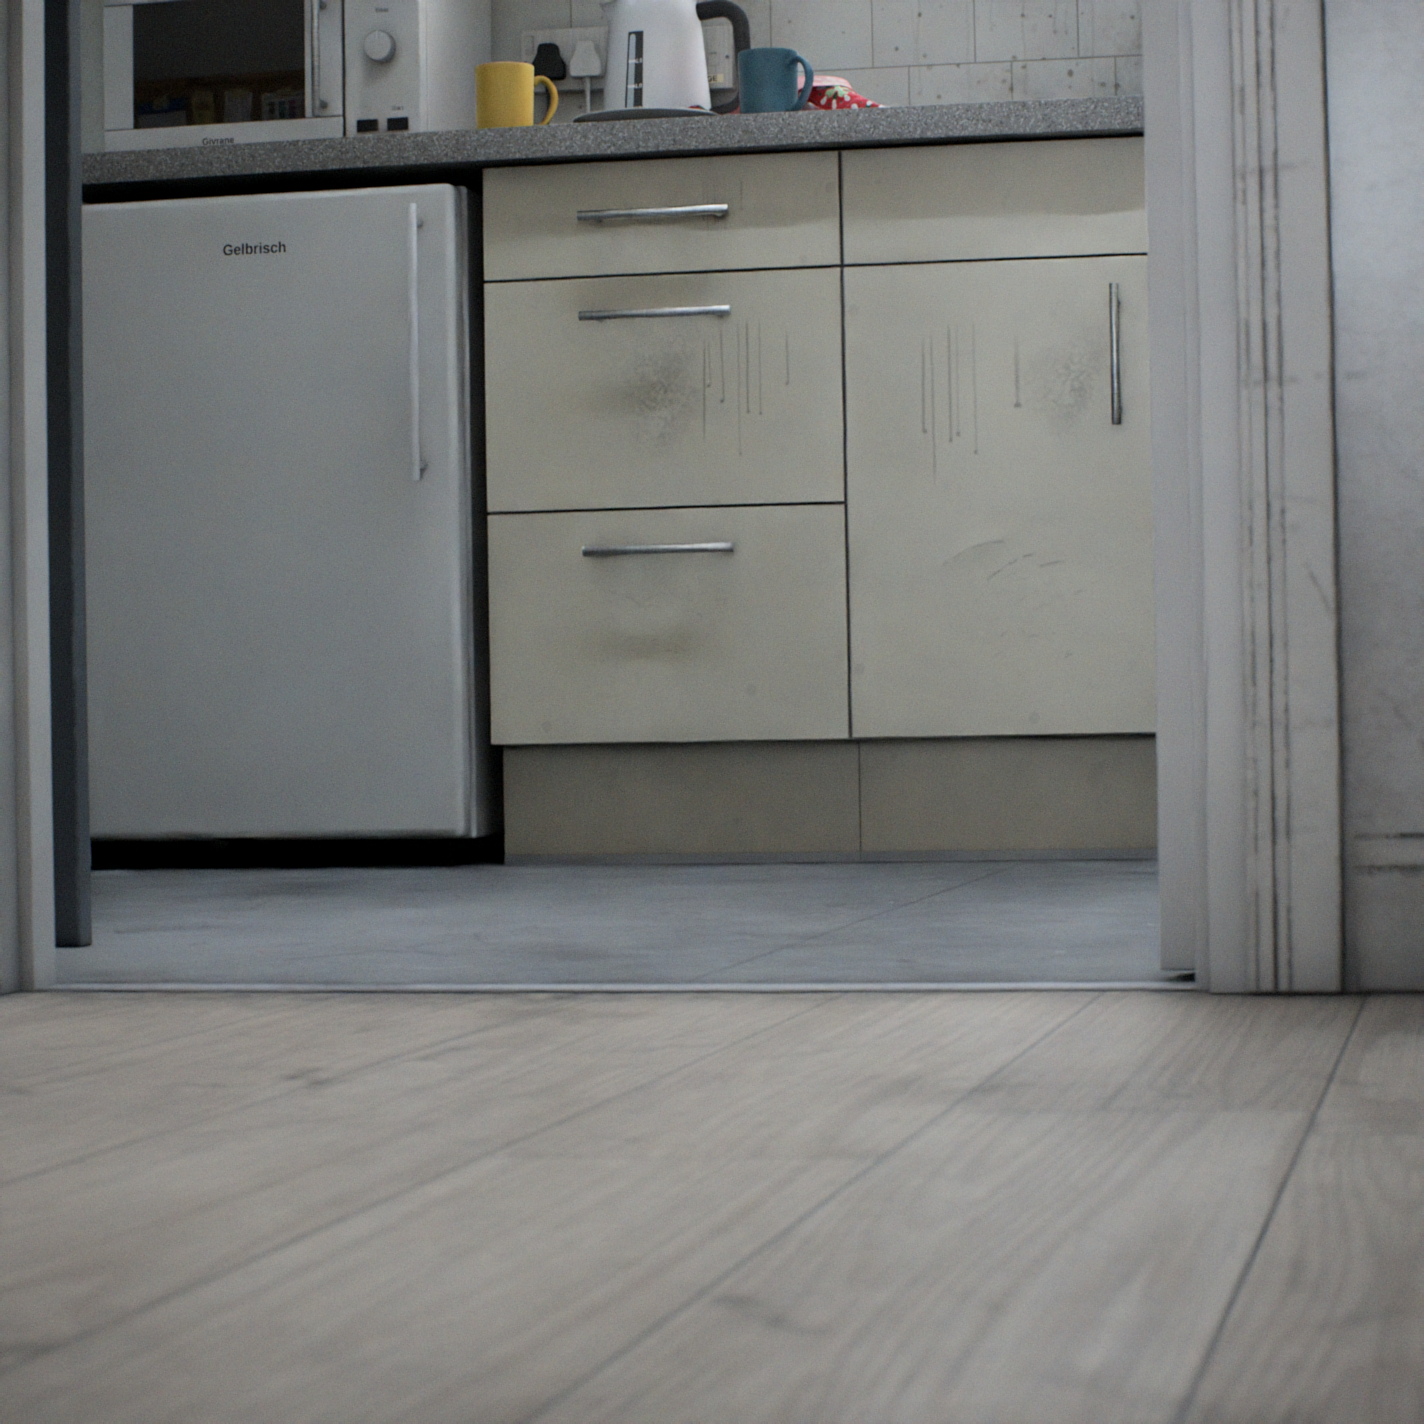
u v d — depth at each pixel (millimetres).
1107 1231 1395
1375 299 2487
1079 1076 1979
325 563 4824
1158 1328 1174
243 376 4846
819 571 4723
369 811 4813
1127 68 5207
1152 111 2626
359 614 4814
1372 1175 1537
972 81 5254
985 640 4678
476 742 4859
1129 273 4636
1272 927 2487
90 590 4894
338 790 4822
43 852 2748
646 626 4772
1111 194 4640
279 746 4839
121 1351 1164
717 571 4751
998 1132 1728
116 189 4947
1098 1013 2377
